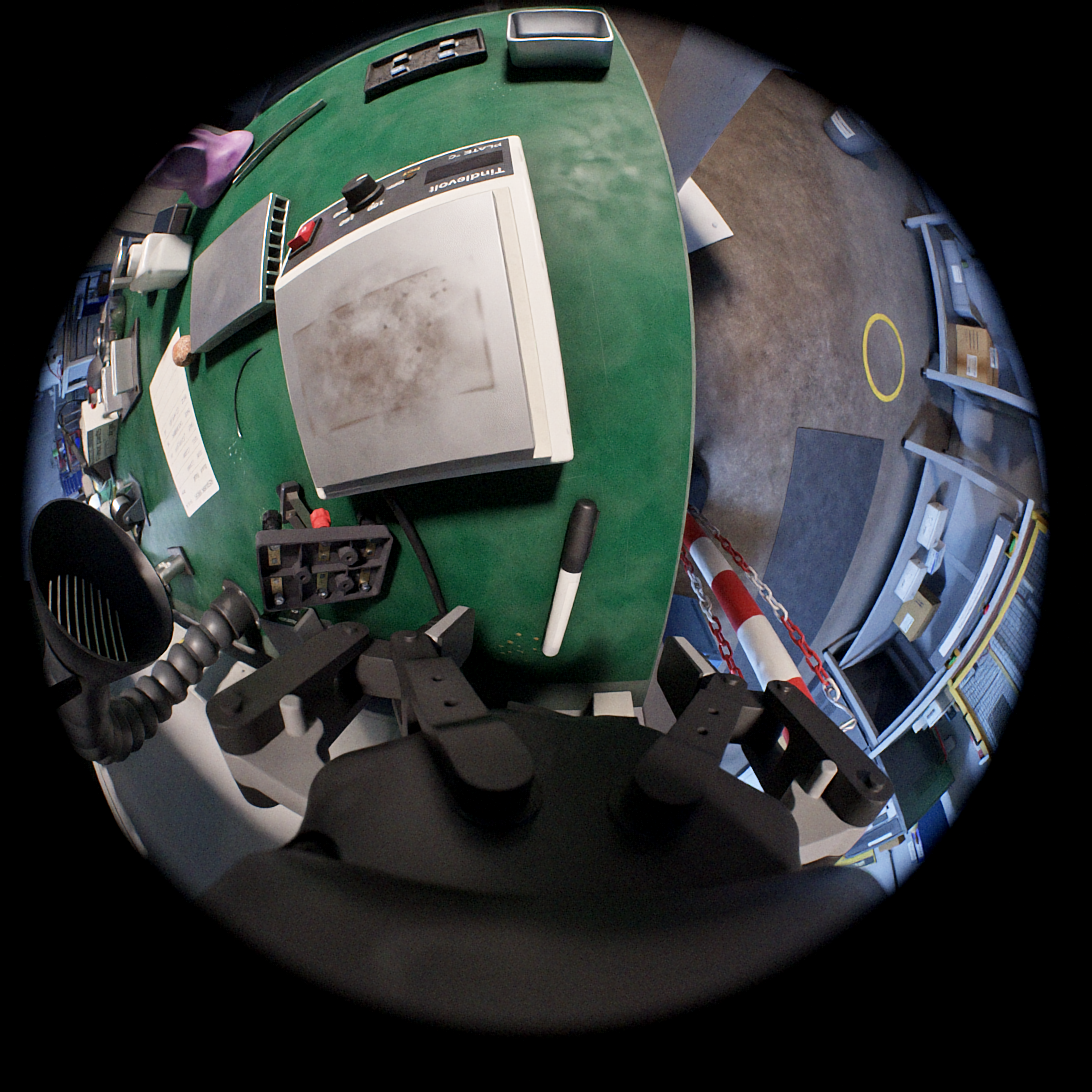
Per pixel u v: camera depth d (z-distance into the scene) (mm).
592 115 77
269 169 76
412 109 71
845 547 963
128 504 226
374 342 105
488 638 258
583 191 110
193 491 230
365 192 82
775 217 480
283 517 201
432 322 101
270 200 84
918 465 716
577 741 51
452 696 52
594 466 184
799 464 852
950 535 633
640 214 113
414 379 112
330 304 97
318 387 115
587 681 275
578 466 185
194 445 201
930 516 609
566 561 199
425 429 121
